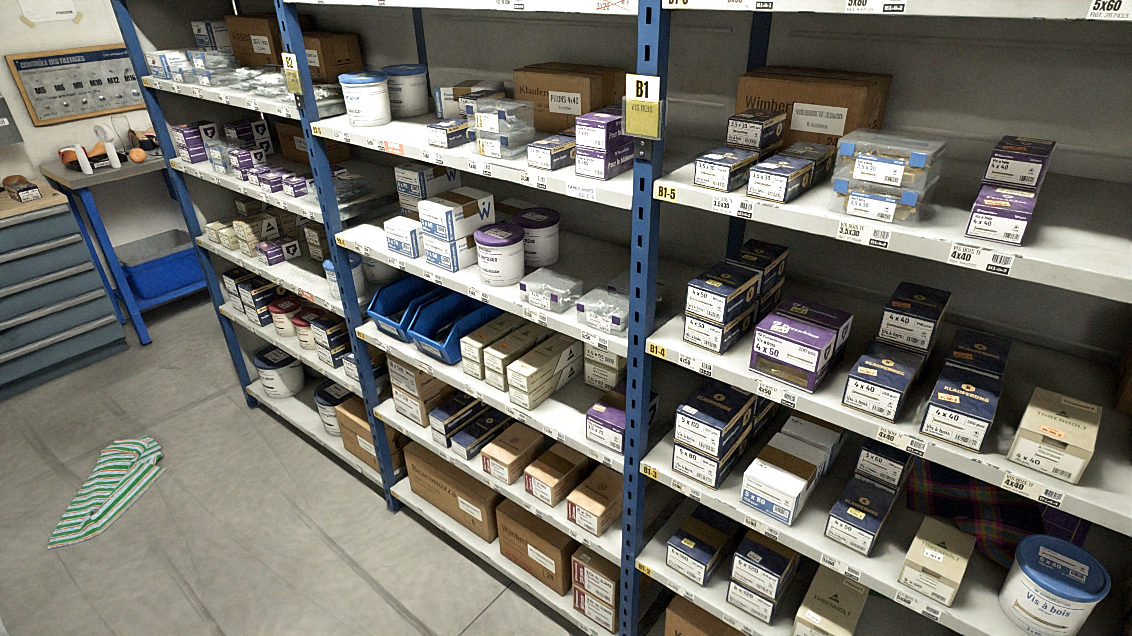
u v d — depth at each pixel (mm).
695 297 1106
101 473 2465
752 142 1009
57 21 2974
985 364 974
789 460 1205
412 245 1569
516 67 1620
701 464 1239
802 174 932
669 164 1205
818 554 1124
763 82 1093
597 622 1743
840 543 1127
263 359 2660
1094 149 974
